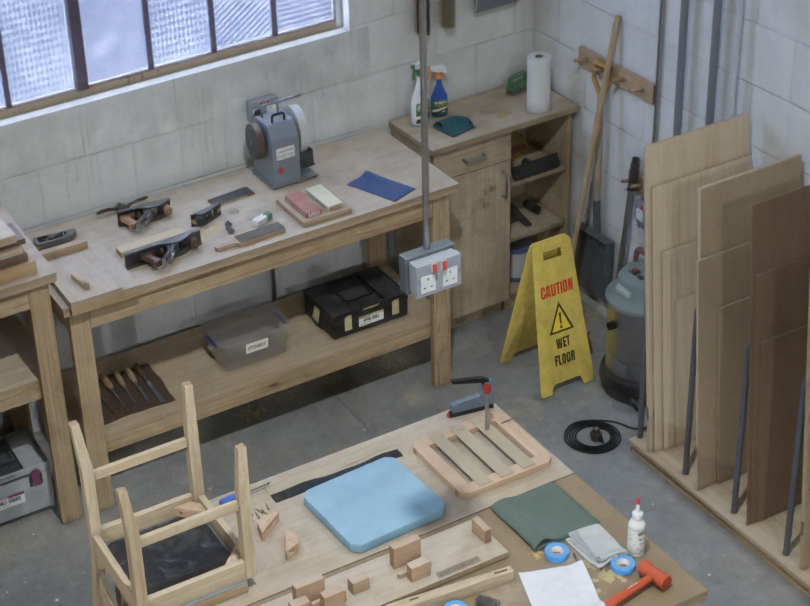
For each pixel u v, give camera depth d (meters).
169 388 7.129
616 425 7.213
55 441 6.726
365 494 5.431
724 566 6.380
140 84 7.062
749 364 6.166
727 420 6.591
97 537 5.235
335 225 6.886
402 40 7.545
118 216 6.984
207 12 7.134
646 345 6.715
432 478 5.535
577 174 7.851
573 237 7.625
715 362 6.467
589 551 5.142
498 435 5.671
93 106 6.963
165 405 7.021
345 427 7.358
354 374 7.713
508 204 7.748
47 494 6.978
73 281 6.564
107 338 7.481
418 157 7.337
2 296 6.302
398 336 7.388
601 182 7.686
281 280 7.796
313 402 7.544
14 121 6.836
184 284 6.698
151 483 7.118
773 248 6.021
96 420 6.776
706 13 6.683
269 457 7.211
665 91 7.064
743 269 6.368
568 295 7.364
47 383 6.592
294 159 7.158
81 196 7.116
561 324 7.379
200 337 7.463
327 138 7.579
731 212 6.257
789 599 6.195
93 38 6.939
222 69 7.175
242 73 7.229
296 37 7.360
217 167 7.372
